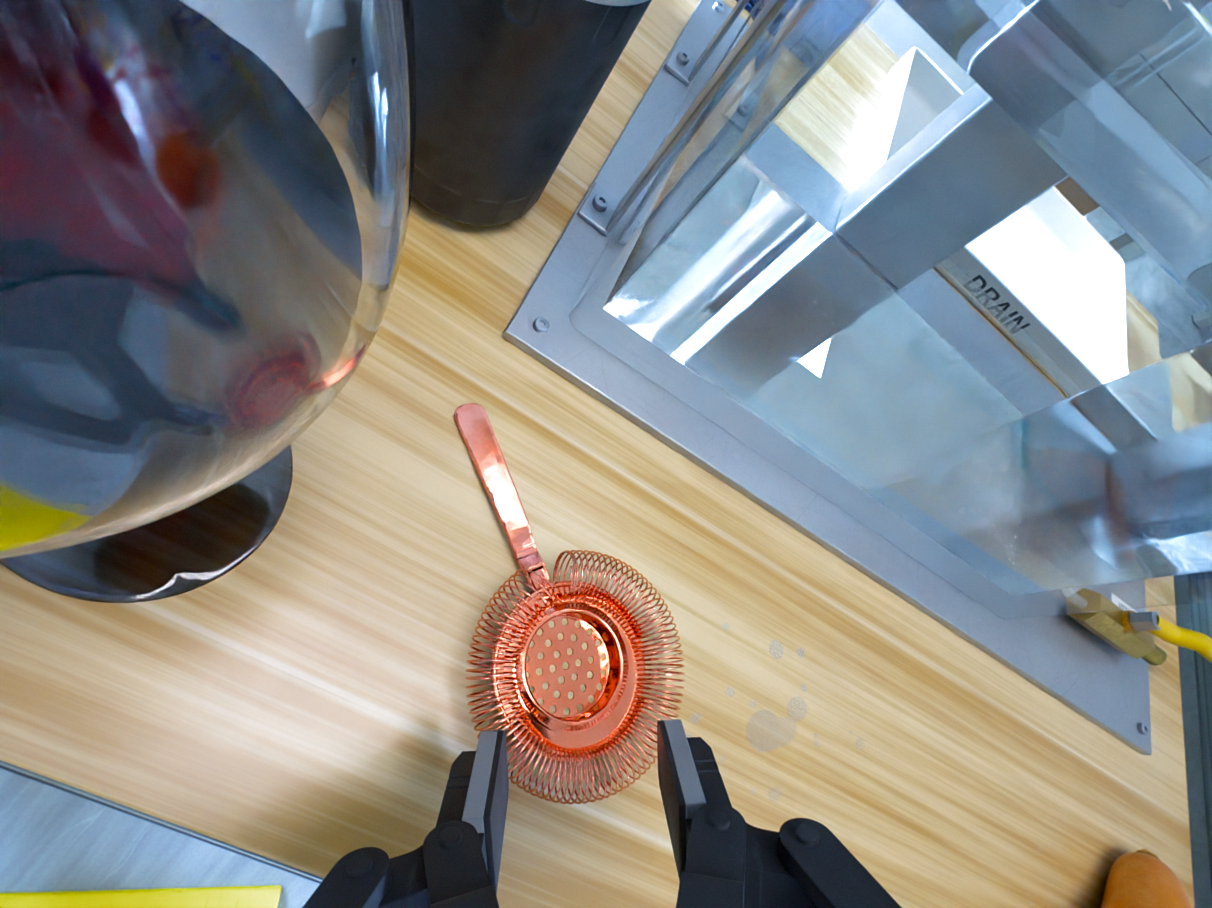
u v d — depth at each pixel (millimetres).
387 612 223
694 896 120
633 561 274
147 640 191
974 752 333
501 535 250
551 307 285
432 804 213
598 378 285
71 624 184
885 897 125
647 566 276
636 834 241
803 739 287
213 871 784
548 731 229
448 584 236
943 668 340
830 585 321
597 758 225
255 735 196
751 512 311
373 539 228
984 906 307
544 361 279
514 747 209
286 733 200
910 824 301
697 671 272
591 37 197
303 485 223
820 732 292
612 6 190
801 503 320
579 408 283
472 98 215
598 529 270
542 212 306
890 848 291
